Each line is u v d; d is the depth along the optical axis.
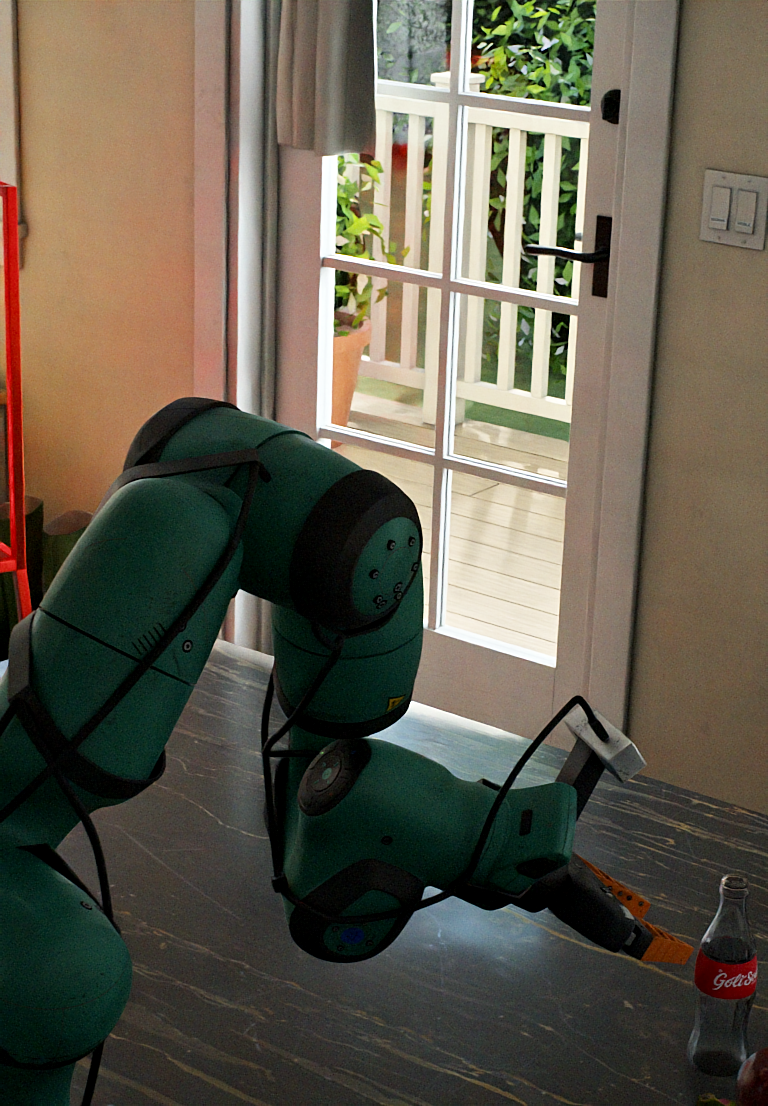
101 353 4.466
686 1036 1.916
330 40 3.886
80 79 4.312
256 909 2.104
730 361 3.599
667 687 3.835
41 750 1.333
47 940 1.286
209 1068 1.845
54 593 1.369
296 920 1.693
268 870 2.179
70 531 4.517
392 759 1.662
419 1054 1.876
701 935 2.085
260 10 4.069
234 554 1.381
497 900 1.705
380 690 1.571
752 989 1.836
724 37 3.461
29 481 4.692
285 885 1.695
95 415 4.521
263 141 4.160
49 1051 1.296
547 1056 1.879
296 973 1.995
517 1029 1.918
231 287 4.208
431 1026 1.918
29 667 1.349
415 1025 1.919
